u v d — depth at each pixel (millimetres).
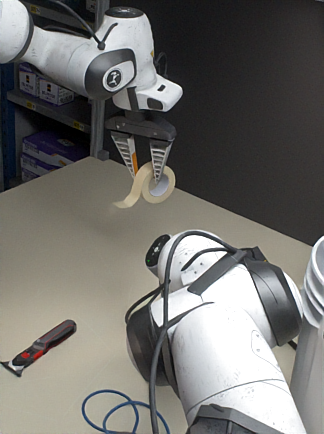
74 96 2575
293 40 1699
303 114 1753
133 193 1435
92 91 1172
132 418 1289
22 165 2774
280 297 792
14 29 991
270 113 1813
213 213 1995
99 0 2016
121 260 1746
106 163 2229
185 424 1286
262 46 1759
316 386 1181
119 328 1513
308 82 1713
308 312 1171
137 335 809
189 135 2011
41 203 1969
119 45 1179
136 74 1219
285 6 1681
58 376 1370
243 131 1886
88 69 1152
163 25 1932
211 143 1970
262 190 1915
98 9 2027
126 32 1180
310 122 1748
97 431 1255
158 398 1338
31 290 1608
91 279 1665
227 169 1966
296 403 1256
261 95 1811
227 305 732
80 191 2049
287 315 792
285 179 1854
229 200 2001
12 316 1521
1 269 1672
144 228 1892
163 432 1265
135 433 1246
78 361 1412
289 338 812
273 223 1930
